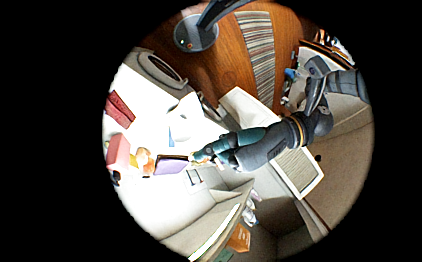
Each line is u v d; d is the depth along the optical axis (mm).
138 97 64
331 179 561
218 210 375
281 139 88
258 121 897
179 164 365
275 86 1867
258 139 87
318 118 70
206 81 846
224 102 1180
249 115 959
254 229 425
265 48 721
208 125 356
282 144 90
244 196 457
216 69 775
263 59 931
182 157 375
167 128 205
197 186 558
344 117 655
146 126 129
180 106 184
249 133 89
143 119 110
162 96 126
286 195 629
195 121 251
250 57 818
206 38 274
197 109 240
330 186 469
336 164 662
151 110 121
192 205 356
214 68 747
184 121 229
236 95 1140
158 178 288
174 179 416
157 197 177
